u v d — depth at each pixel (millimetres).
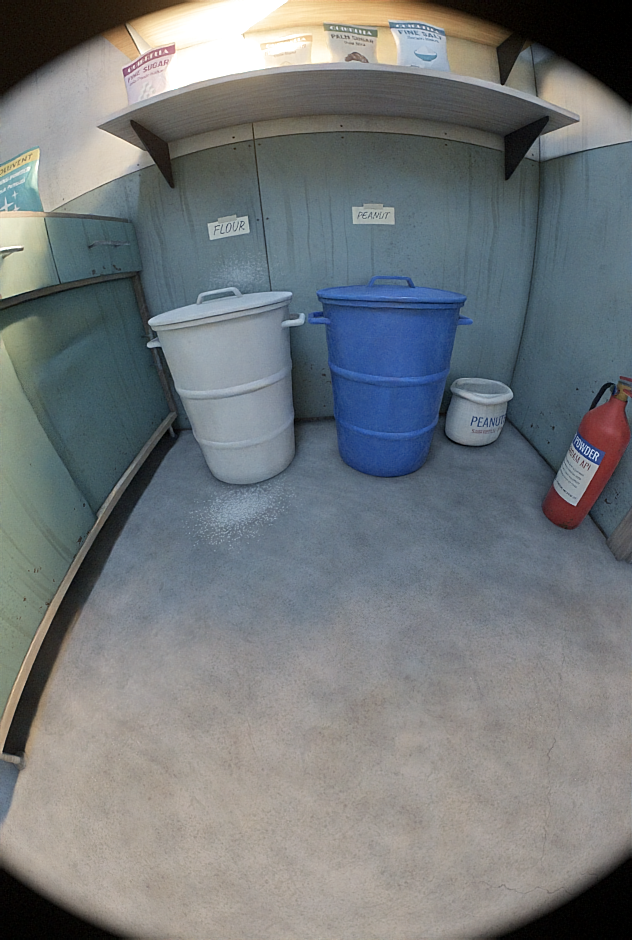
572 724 310
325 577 634
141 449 912
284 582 632
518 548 628
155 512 833
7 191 307
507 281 778
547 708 348
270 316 628
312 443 1049
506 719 356
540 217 598
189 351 614
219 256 777
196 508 835
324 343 975
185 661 496
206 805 293
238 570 663
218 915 143
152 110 327
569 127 297
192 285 833
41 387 489
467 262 758
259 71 276
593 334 560
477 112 364
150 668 481
